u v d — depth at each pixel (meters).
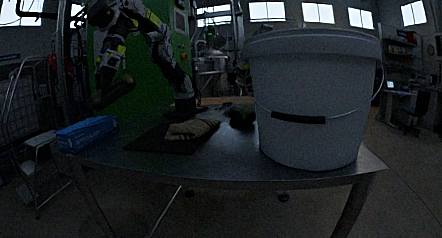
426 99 1.585
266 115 0.346
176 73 0.703
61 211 1.067
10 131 1.319
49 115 2.488
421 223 0.518
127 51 1.522
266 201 1.396
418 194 0.807
